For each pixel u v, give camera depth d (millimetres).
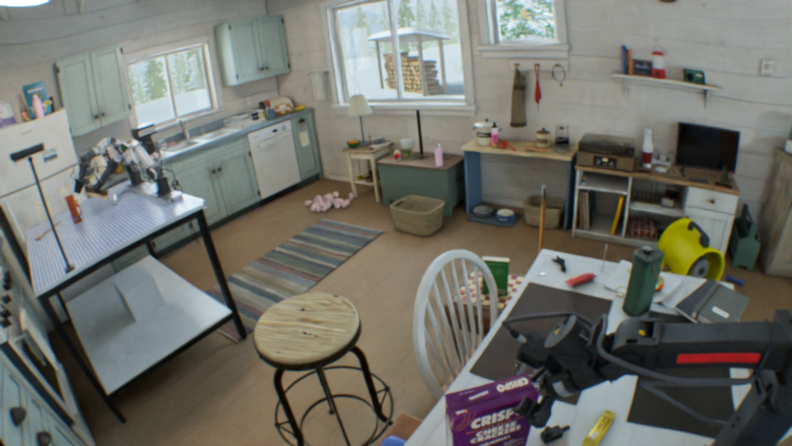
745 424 359
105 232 1707
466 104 3465
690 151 2275
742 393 640
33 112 2092
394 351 2076
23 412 876
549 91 2996
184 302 2261
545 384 557
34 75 2327
